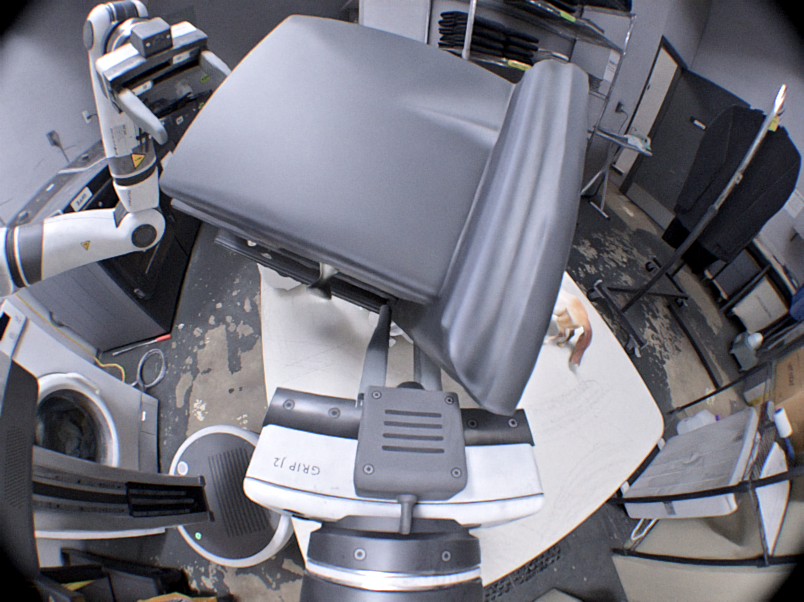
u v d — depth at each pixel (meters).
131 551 0.399
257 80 0.058
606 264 1.776
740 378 0.541
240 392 1.039
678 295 1.402
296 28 0.060
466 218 0.066
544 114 0.051
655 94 1.800
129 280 0.847
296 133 0.060
